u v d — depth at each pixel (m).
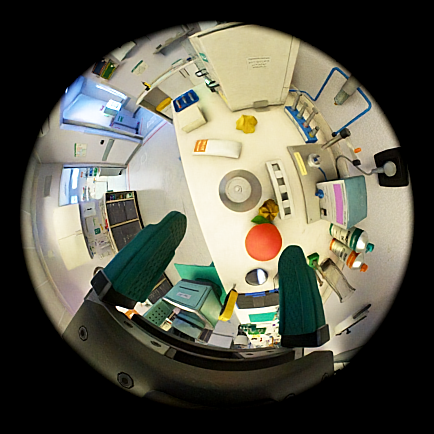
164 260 0.059
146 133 1.452
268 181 0.261
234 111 0.224
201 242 1.464
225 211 0.322
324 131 0.107
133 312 0.963
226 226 0.331
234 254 0.343
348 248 0.100
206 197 0.333
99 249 0.949
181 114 0.243
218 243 0.354
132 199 1.701
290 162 0.220
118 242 1.202
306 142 0.169
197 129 0.286
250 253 0.214
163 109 0.780
